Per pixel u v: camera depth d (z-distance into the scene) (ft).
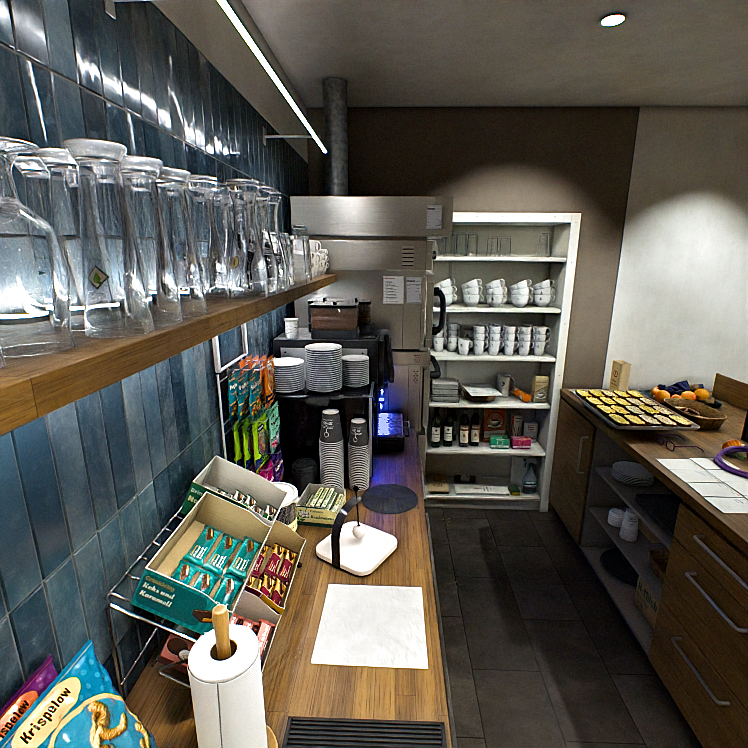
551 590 8.133
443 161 8.834
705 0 4.903
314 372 5.869
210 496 3.521
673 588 5.778
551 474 10.317
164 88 3.385
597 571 8.081
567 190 8.878
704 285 9.217
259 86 5.714
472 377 10.919
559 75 7.033
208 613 2.720
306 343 6.318
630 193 8.834
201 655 2.362
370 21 5.439
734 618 4.733
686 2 4.949
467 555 9.079
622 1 4.951
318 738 2.726
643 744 5.546
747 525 4.859
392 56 6.407
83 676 2.166
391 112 8.651
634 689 6.261
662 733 5.675
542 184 8.869
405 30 5.654
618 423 7.087
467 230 10.070
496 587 8.203
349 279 7.192
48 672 2.225
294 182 7.778
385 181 8.969
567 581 8.359
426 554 4.478
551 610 7.672
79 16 2.461
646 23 5.416
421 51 6.242
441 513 10.553
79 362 1.337
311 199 6.909
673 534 5.802
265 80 5.968
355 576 4.166
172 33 3.485
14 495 2.092
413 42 5.976
